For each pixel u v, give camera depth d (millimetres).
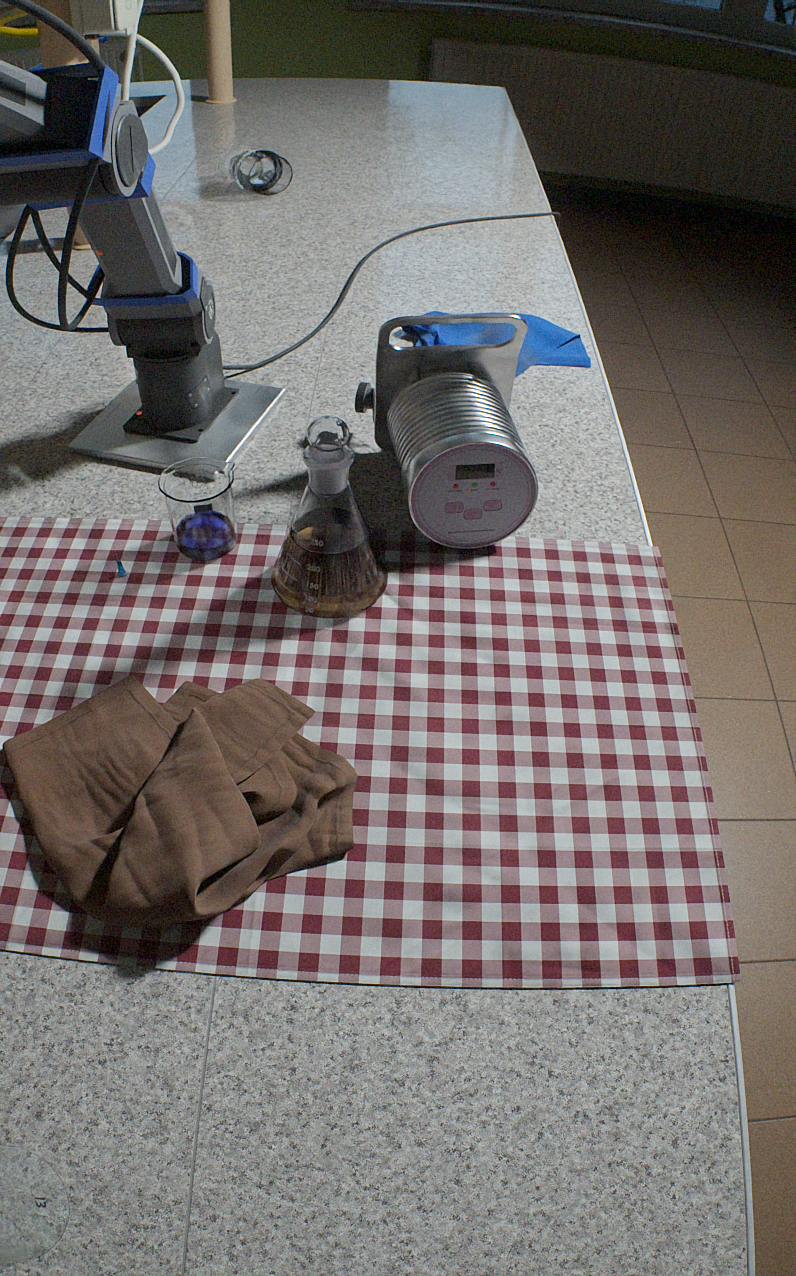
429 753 556
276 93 1687
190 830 469
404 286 987
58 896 477
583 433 797
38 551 663
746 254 3200
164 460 730
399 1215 368
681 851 514
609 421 814
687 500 2062
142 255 550
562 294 996
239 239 1074
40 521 686
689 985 457
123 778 520
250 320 917
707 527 1999
